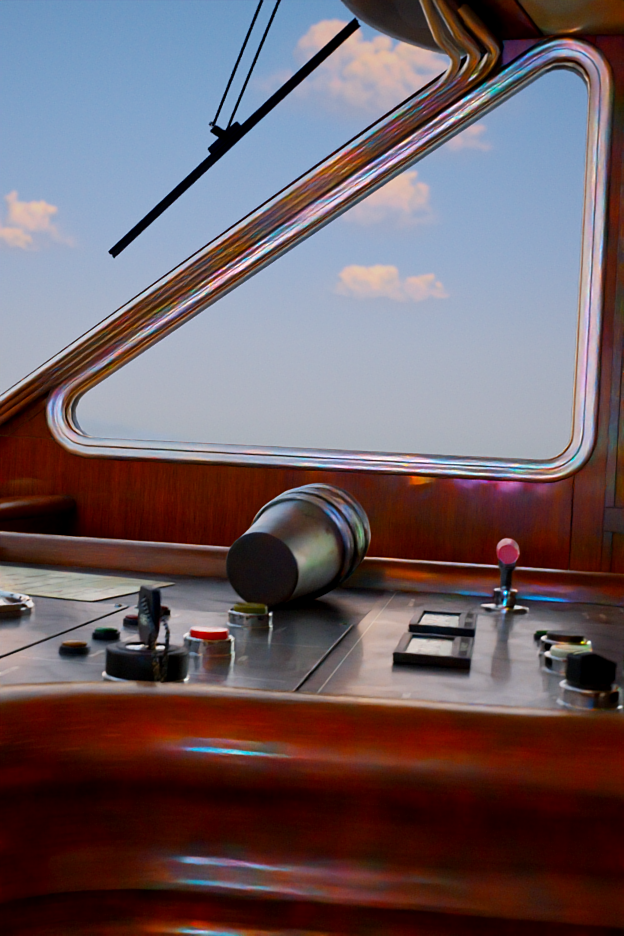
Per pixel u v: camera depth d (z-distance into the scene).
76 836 0.443
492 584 1.035
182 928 0.450
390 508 2.159
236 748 0.434
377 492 2.164
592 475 2.081
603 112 2.072
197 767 0.435
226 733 0.436
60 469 2.297
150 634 0.528
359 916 0.445
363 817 0.438
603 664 0.572
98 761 0.431
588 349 2.080
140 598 0.559
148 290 2.186
